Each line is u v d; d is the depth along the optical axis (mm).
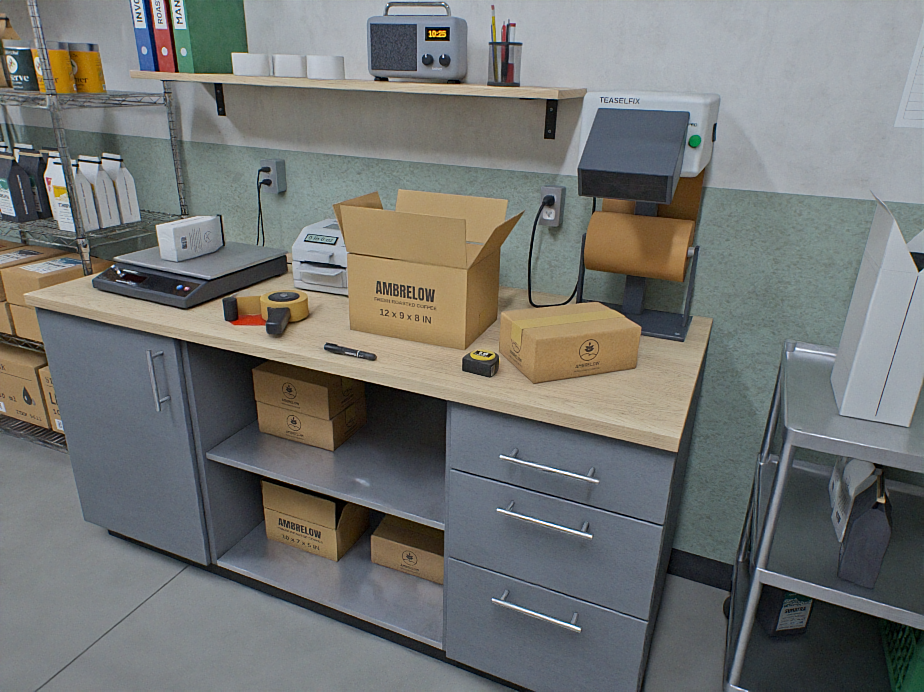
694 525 2023
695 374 1449
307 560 1954
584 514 1355
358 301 1598
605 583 1392
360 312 1608
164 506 1925
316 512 1914
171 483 1875
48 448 2695
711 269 1747
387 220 1475
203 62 1909
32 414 2552
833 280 1642
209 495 1866
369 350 1522
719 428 1886
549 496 1376
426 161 1966
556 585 1447
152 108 2311
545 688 1565
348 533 1980
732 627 1657
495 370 1415
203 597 1971
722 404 1859
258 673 1733
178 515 1913
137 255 1924
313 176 2143
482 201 1674
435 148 1941
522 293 1942
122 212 2202
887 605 1273
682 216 1689
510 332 1456
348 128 2033
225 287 1827
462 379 1394
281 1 1979
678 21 1585
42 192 2225
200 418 1778
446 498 1515
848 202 1573
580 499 1346
